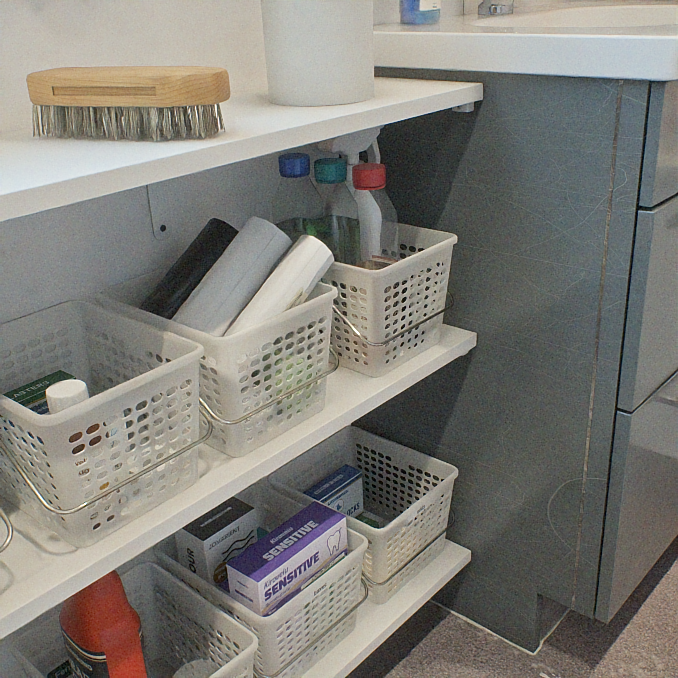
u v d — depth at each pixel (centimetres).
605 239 88.0
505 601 116.6
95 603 75.5
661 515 112.5
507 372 102.7
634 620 121.7
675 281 93.5
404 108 81.8
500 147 92.7
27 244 79.3
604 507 100.0
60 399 64.8
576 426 98.6
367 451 125.6
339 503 118.9
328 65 79.4
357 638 103.0
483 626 121.4
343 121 75.6
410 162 101.8
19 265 79.2
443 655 117.1
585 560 104.5
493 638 119.7
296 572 93.4
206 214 95.1
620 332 90.5
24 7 73.6
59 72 68.2
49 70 70.1
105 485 68.2
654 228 84.6
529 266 95.4
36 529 70.3
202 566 97.4
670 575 130.0
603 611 105.5
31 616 62.7
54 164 60.7
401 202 104.9
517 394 102.9
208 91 64.5
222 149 65.7
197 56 88.8
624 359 91.4
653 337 92.4
